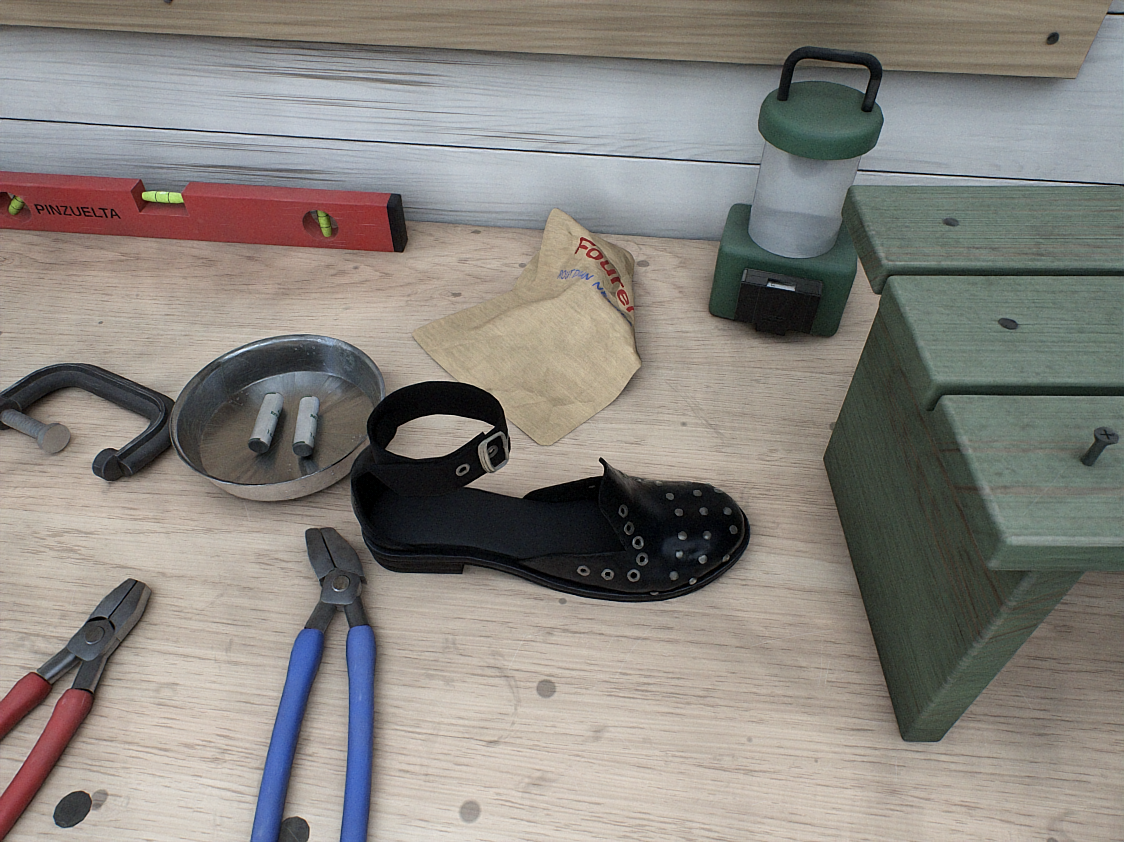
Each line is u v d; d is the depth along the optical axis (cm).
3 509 57.5
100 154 81.1
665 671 49.4
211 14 67.5
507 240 79.8
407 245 79.2
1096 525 30.0
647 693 48.4
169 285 74.8
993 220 43.4
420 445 61.7
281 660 49.8
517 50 66.7
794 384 66.2
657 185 76.6
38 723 47.2
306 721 47.3
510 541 52.8
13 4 68.8
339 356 63.9
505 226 81.8
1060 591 34.6
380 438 48.4
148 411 62.1
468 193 79.5
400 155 77.4
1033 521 30.1
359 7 65.7
